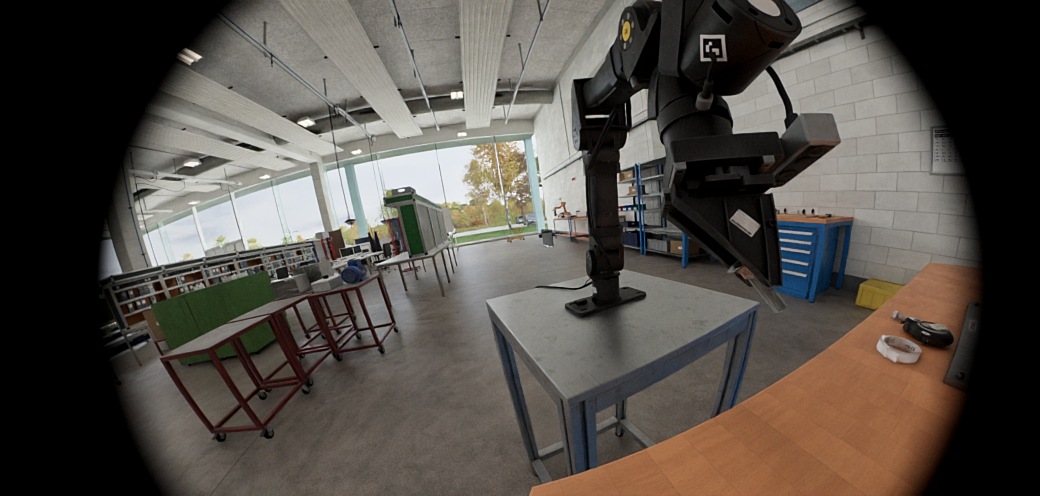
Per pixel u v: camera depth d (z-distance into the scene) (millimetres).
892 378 182
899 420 136
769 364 1349
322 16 2543
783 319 1819
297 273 2245
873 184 1568
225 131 4522
